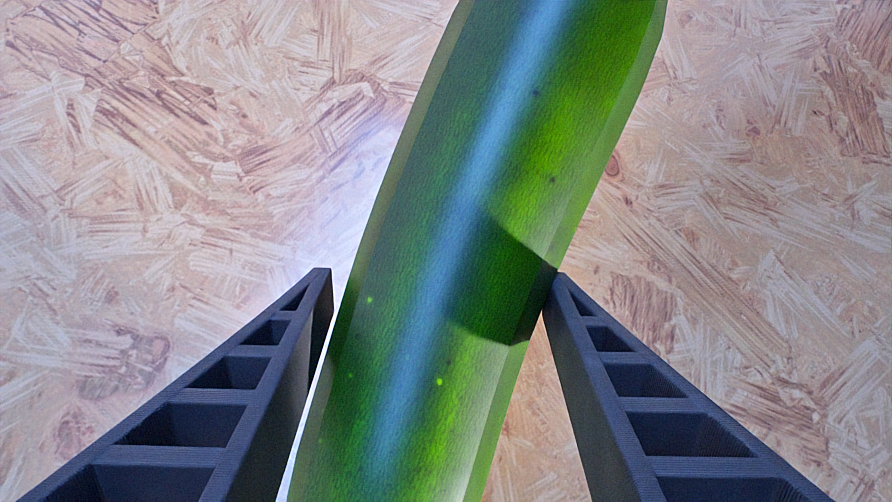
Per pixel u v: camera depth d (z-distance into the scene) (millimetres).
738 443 73
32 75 244
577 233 247
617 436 73
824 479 222
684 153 267
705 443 79
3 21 252
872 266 258
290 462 203
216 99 250
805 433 227
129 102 245
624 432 74
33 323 209
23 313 210
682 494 68
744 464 69
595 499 81
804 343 241
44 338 208
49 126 237
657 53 287
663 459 69
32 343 207
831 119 285
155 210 229
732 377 232
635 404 80
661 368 88
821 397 233
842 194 269
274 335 103
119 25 257
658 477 67
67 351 207
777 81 289
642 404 80
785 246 256
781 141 276
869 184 273
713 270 248
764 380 233
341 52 265
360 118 254
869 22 312
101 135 238
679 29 294
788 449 224
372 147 250
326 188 241
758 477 67
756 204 262
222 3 268
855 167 276
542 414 218
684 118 274
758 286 248
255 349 92
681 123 273
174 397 80
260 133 246
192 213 231
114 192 230
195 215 230
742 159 270
